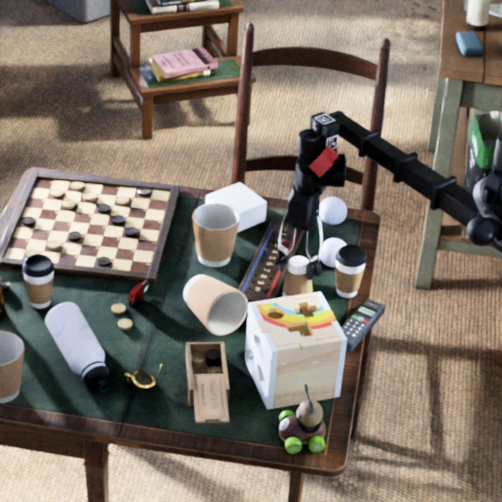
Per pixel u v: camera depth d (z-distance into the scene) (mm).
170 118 4796
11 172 4465
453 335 3890
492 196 2122
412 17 5572
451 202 2400
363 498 3347
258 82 5042
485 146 3877
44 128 4702
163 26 4632
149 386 2574
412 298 4022
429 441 3526
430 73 5177
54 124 4727
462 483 3404
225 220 2925
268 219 3066
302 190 2597
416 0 5711
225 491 3345
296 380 2529
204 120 4797
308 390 2556
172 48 5231
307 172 2566
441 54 3649
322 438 2462
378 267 4139
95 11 5355
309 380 2540
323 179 2567
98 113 4802
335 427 2525
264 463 2446
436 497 3360
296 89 5014
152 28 4621
